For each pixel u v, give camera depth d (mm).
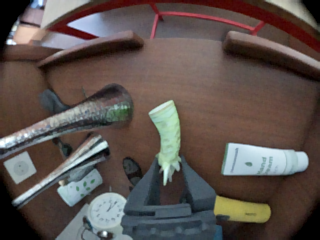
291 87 95
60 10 121
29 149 198
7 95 126
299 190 83
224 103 129
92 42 117
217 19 618
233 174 145
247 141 132
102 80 169
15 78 140
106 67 160
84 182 211
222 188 163
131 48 141
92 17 988
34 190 75
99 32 1024
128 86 159
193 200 80
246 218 122
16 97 153
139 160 193
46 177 100
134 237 62
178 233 57
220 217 126
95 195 323
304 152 98
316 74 61
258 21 604
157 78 144
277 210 108
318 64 52
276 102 107
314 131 85
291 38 516
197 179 100
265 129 121
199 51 120
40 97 216
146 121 166
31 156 203
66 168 131
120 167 216
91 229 137
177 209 73
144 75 147
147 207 76
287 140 112
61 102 214
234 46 88
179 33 838
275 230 87
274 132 117
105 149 197
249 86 115
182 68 132
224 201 142
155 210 73
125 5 127
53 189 267
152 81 147
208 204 79
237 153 135
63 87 209
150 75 145
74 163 145
